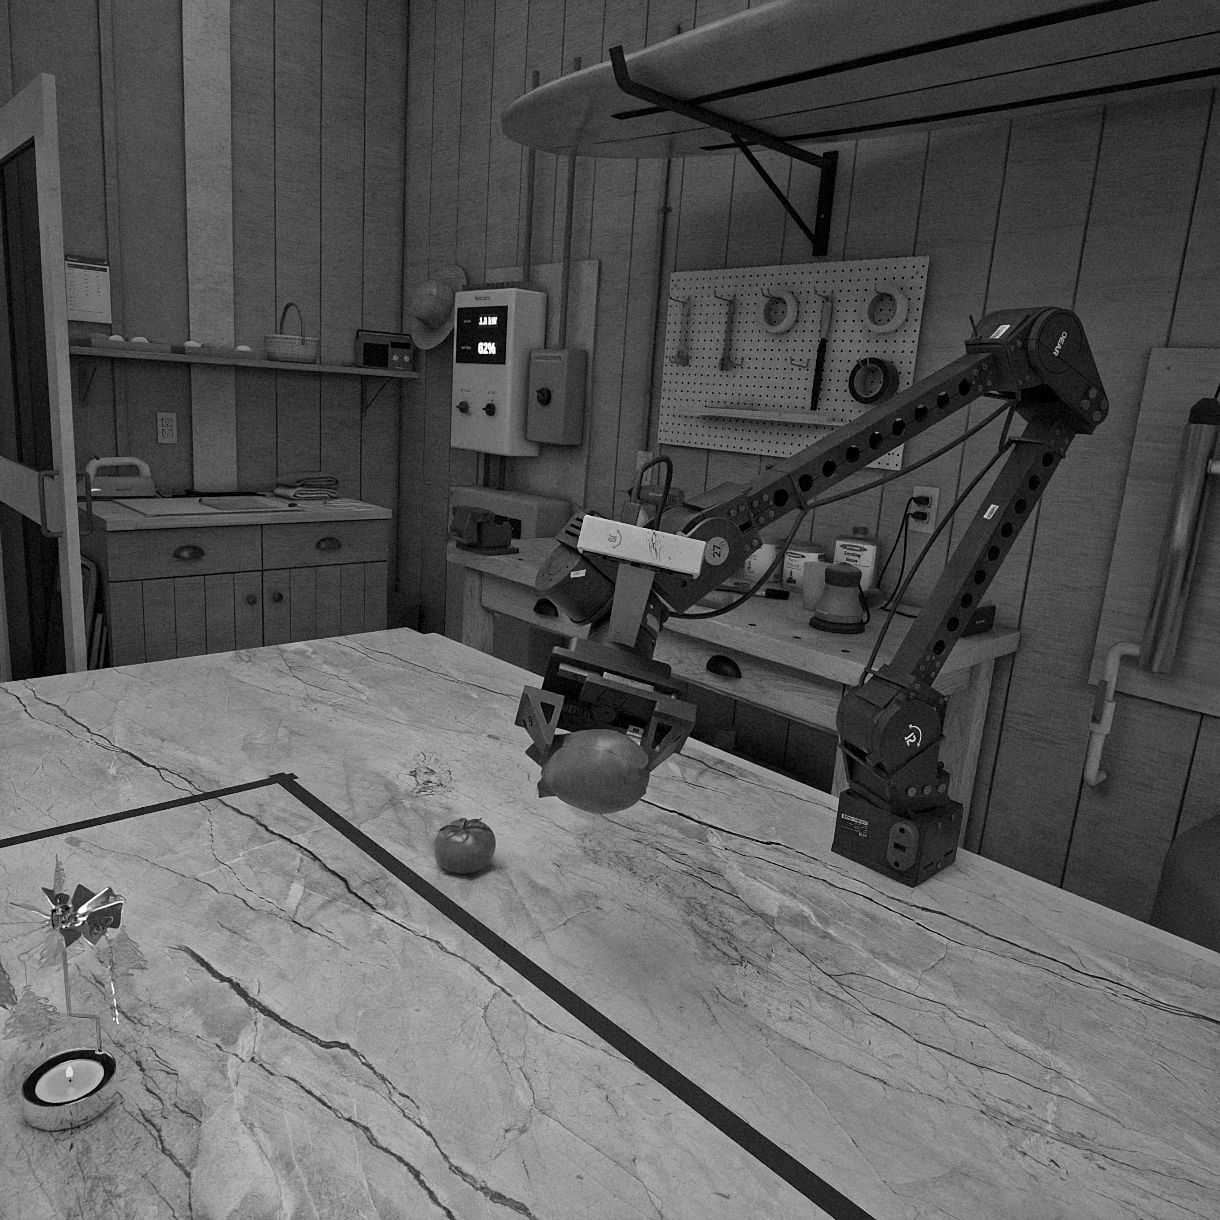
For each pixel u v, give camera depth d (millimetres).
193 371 3452
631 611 707
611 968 743
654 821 1009
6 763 1037
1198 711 1886
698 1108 600
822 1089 624
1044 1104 623
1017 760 2198
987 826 2270
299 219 3617
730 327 2648
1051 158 2002
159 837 899
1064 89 1740
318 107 3574
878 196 2311
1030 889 915
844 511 2479
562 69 3106
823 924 828
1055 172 1999
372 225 3826
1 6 2836
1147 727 1979
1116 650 1923
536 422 3227
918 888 903
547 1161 550
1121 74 1642
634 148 2488
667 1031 672
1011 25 1476
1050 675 2120
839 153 2378
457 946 758
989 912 867
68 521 2324
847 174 2368
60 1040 619
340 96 3623
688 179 2755
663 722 690
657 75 1905
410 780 1070
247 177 3451
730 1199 532
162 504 3174
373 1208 509
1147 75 1638
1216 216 1790
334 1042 637
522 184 3320
